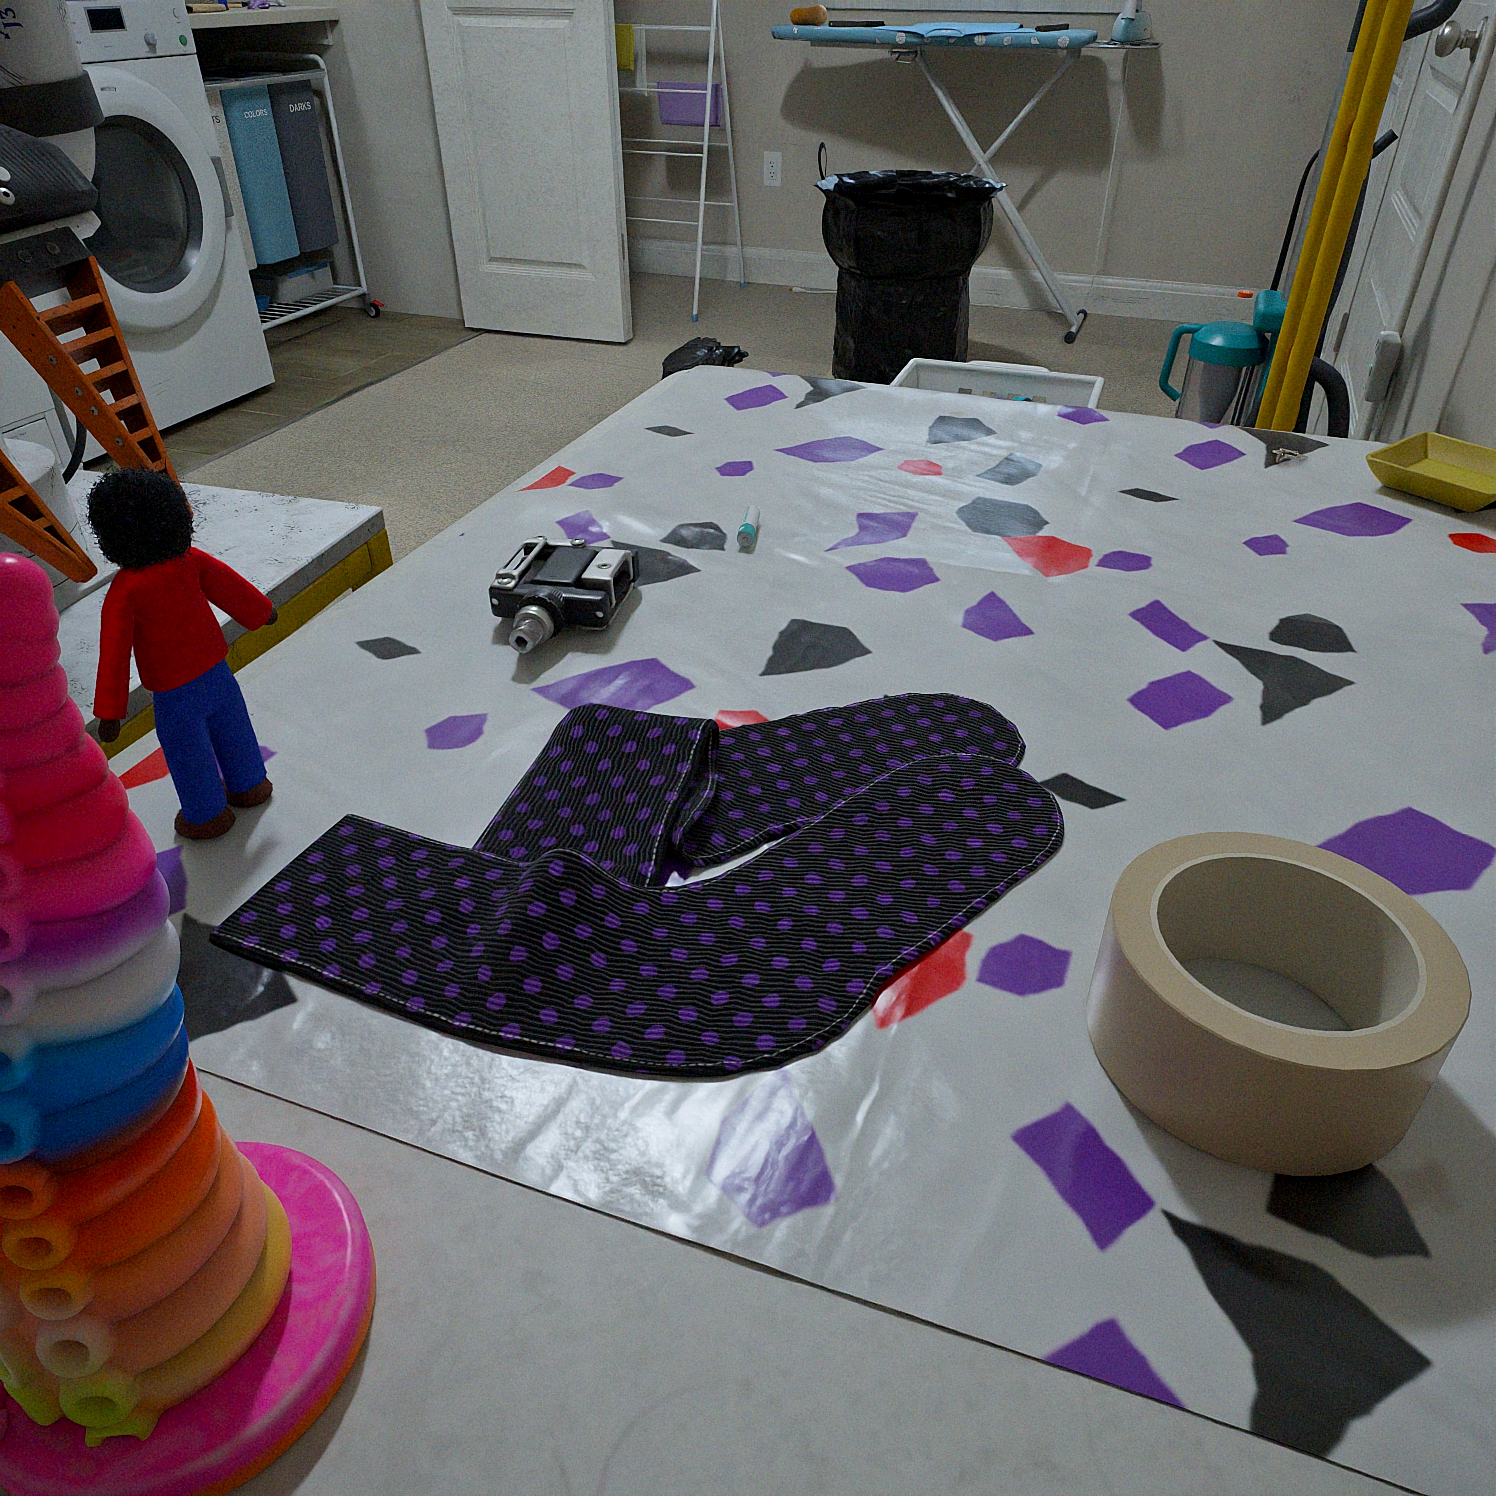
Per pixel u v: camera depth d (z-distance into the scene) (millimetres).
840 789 487
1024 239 3722
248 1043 376
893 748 512
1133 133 3717
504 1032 375
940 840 458
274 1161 322
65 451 2691
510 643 569
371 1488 268
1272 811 480
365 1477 270
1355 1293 307
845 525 722
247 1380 272
